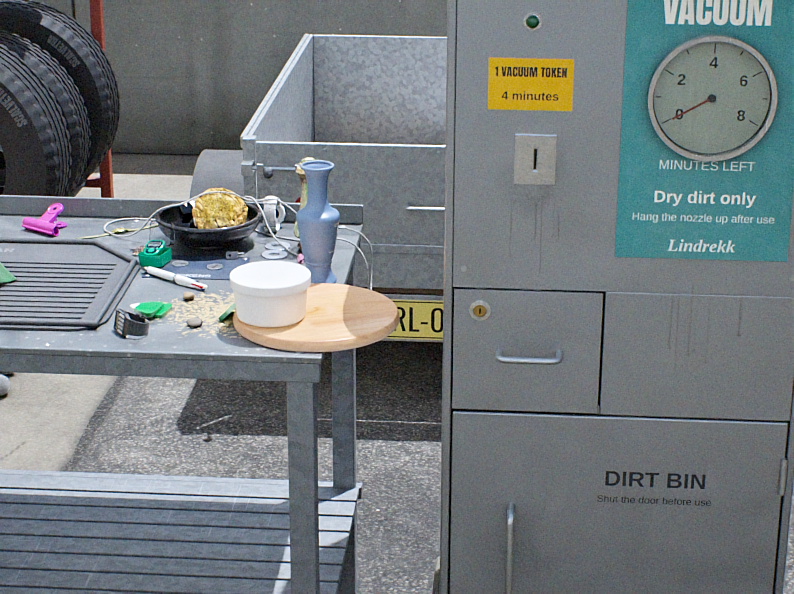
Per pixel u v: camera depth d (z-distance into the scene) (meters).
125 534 2.969
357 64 5.039
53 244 2.876
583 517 2.641
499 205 2.475
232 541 2.947
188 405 4.121
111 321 2.554
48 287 2.677
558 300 2.517
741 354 2.527
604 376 2.556
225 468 3.799
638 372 2.550
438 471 3.788
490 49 2.396
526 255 2.499
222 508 3.061
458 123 2.437
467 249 2.503
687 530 2.635
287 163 3.906
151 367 2.455
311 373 2.439
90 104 5.131
